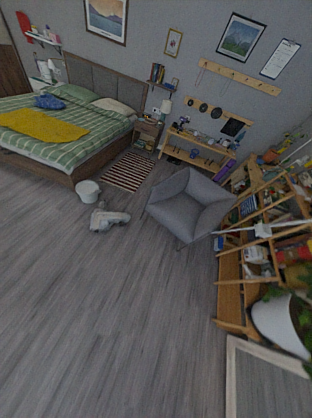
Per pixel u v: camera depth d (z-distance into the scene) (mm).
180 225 1399
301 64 1662
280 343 854
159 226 1858
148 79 2212
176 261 1622
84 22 1939
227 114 2237
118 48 2039
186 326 1272
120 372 1013
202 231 1203
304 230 1041
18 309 1081
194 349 1189
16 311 1072
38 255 1328
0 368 902
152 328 1206
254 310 1049
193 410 988
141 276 1434
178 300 1383
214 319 1314
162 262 1575
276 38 1578
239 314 1387
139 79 2247
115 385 972
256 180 1770
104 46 2068
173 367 1093
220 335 1293
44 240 1419
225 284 1537
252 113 2148
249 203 1633
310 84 1758
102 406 908
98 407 902
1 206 1520
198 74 1995
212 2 1526
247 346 1124
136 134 2717
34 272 1243
